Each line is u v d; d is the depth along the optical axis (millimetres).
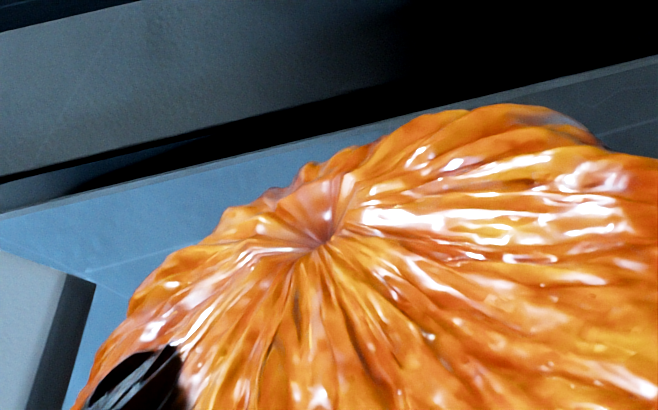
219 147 1014
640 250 82
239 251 96
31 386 82
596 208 85
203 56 634
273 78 636
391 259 89
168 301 98
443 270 86
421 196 92
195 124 633
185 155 1012
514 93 238
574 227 86
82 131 629
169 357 94
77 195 232
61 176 1005
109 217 232
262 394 85
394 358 83
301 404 85
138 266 232
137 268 232
